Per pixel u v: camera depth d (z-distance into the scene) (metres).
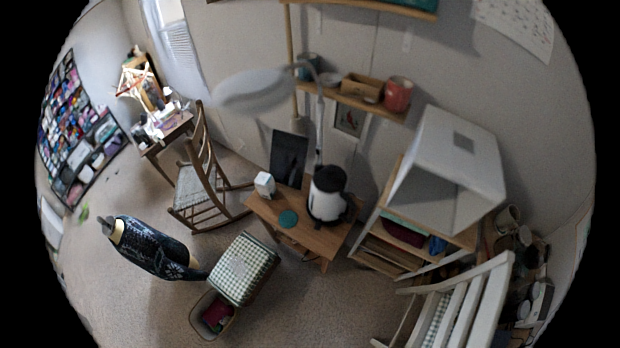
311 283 1.123
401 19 0.421
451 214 0.562
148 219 1.356
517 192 0.512
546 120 0.301
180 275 0.789
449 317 0.427
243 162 1.775
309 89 0.650
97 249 1.056
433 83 0.503
